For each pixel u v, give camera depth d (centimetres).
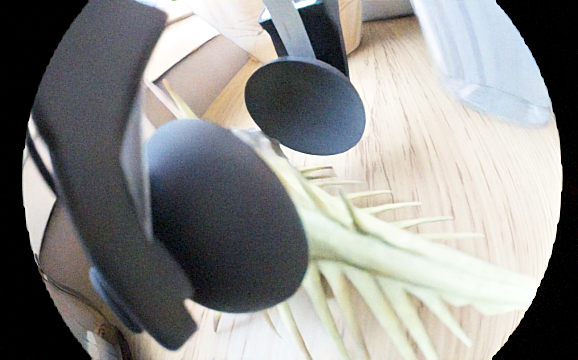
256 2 12.9
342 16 15.2
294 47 6.1
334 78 6.1
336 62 6.7
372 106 12.0
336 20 5.4
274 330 5.7
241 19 14.6
